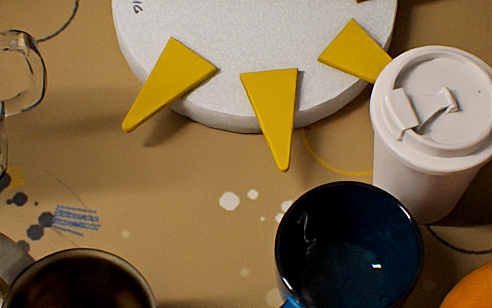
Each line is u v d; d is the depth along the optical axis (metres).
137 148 1.064
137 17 1.078
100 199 1.045
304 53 1.068
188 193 1.049
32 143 1.063
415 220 1.034
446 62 0.957
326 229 1.017
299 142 1.069
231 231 1.036
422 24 1.116
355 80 1.060
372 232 1.011
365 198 0.981
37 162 1.057
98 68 1.092
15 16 1.111
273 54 1.067
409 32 1.113
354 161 1.063
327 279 1.015
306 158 1.063
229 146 1.066
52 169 1.054
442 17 1.119
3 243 0.921
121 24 1.075
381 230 1.003
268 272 1.023
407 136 0.925
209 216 1.041
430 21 1.117
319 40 1.073
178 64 1.052
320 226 1.012
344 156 1.065
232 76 1.058
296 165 1.060
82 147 1.063
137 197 1.046
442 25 1.116
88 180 1.051
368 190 0.970
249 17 1.080
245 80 1.048
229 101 1.049
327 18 1.082
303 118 1.058
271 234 1.036
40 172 1.053
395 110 0.925
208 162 1.060
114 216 1.039
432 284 1.022
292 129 1.033
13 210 1.039
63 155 1.060
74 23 1.109
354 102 1.085
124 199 1.045
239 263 1.026
